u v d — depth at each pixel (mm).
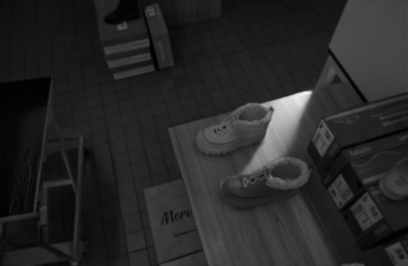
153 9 2283
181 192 1338
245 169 1060
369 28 1142
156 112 2189
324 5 2784
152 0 2391
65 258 1445
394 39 1043
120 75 2332
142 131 2107
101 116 2178
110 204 1841
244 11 2756
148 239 1731
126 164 1978
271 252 918
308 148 1080
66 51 2525
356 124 910
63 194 1879
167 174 1937
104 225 1776
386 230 772
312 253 914
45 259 1582
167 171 1950
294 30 2615
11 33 2651
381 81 1149
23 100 1446
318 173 1046
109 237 1741
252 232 949
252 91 2275
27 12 2799
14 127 1368
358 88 1294
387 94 1135
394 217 765
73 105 2233
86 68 2422
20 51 2534
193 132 1142
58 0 2881
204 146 1060
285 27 2637
